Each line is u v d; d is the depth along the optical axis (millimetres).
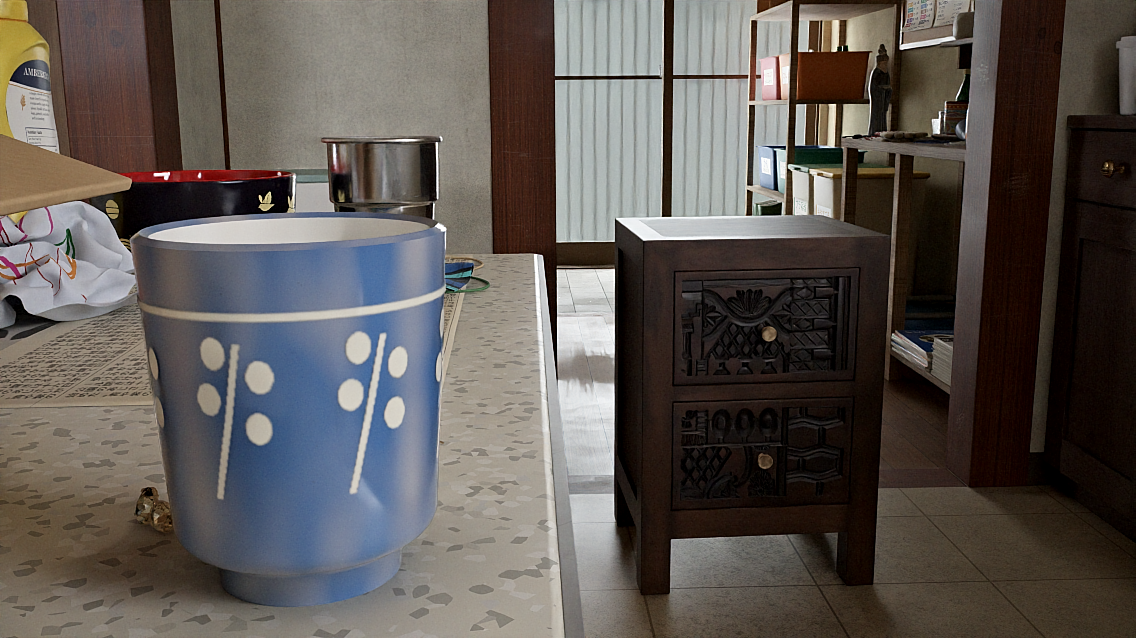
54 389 416
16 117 618
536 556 259
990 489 2282
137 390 414
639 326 1737
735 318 1716
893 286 3132
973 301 2255
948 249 3837
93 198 657
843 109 5085
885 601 1771
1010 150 2155
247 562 223
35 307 522
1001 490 2276
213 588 243
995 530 2063
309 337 211
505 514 286
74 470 323
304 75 2082
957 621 1701
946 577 1859
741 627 1686
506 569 252
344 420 218
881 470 2406
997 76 2127
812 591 1809
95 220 593
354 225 268
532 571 251
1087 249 2093
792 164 4291
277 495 218
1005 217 2181
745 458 1762
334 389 216
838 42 5041
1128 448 1959
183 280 210
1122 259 1970
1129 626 1680
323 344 213
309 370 213
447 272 653
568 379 3228
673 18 5259
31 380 431
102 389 416
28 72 630
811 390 1749
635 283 1832
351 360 216
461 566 254
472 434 356
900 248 3111
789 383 1743
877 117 3458
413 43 2078
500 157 2119
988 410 2260
